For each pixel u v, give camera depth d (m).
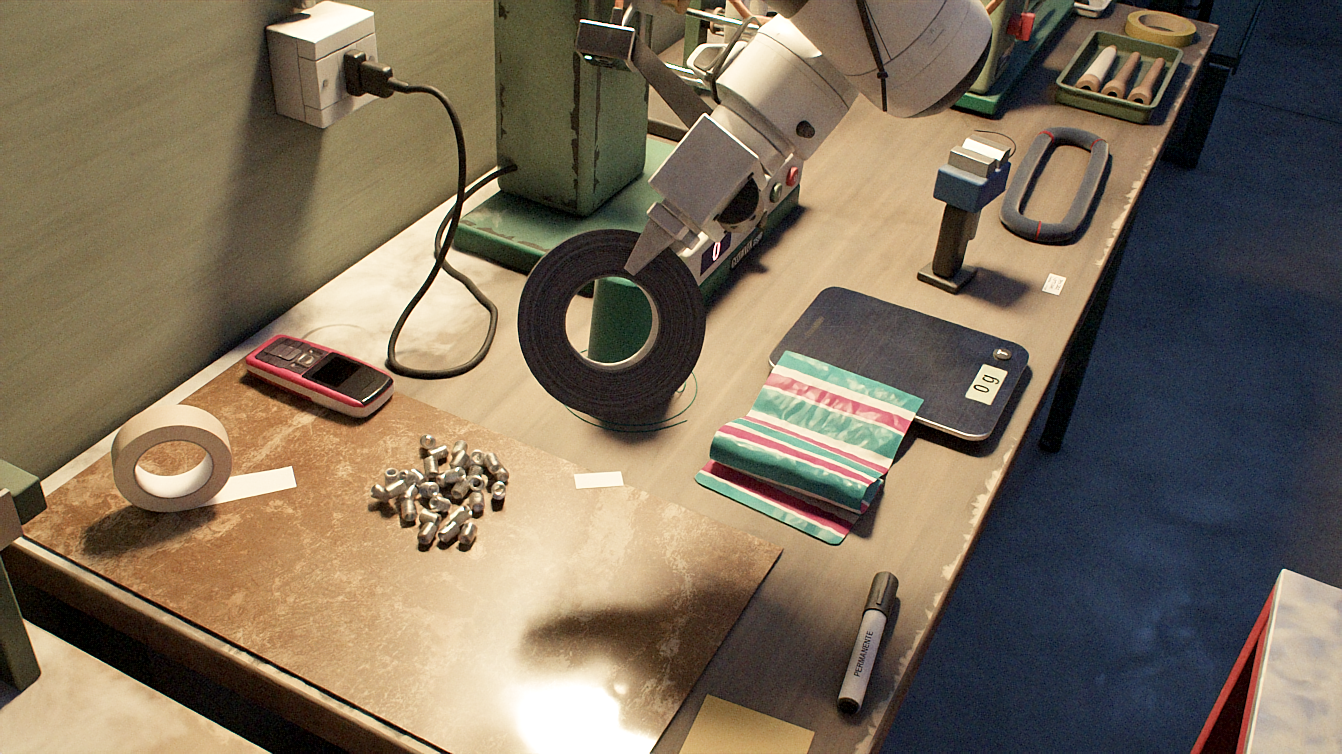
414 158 1.370
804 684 0.919
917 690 2.043
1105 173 1.605
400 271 1.319
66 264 0.994
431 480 1.062
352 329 1.232
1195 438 2.618
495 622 0.943
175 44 1.020
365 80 1.124
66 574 0.959
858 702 0.892
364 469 1.068
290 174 1.197
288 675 0.895
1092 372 2.783
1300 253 3.268
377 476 1.062
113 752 0.859
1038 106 1.757
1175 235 3.301
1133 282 3.099
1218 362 2.846
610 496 1.061
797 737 0.880
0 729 0.868
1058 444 2.533
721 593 0.981
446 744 0.854
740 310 1.303
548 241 1.329
